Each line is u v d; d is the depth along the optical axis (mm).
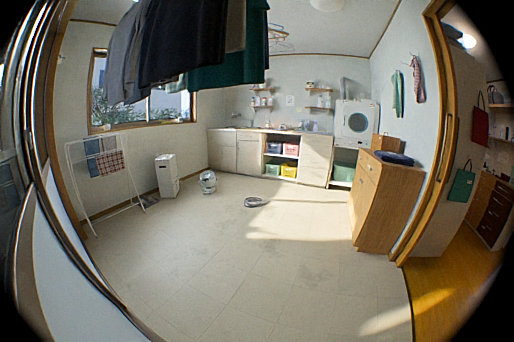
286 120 2813
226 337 479
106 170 1169
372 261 889
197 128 2706
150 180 2018
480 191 572
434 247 650
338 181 2234
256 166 2695
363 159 1309
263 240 1289
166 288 750
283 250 1162
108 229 1190
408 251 681
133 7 461
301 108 2628
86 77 937
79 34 610
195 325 532
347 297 650
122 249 995
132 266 858
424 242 709
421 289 446
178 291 746
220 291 788
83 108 1029
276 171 2704
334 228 1386
